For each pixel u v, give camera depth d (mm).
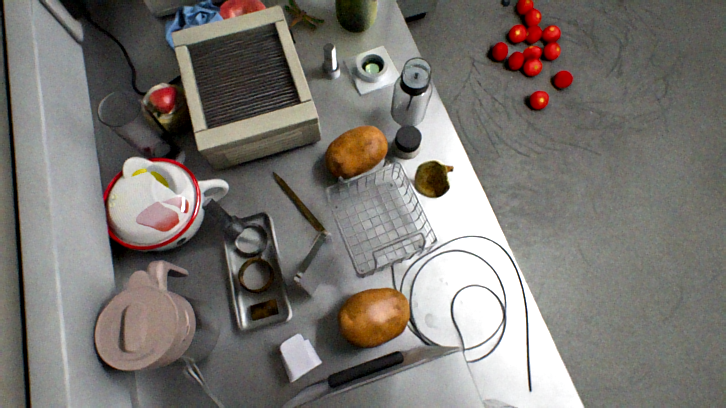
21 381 385
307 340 551
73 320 410
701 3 1864
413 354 463
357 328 512
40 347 386
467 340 569
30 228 423
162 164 537
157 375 553
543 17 1837
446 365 358
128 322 427
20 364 390
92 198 516
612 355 1373
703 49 1782
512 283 596
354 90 702
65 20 576
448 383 354
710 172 1593
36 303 399
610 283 1451
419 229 613
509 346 567
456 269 602
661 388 1341
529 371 554
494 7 1855
